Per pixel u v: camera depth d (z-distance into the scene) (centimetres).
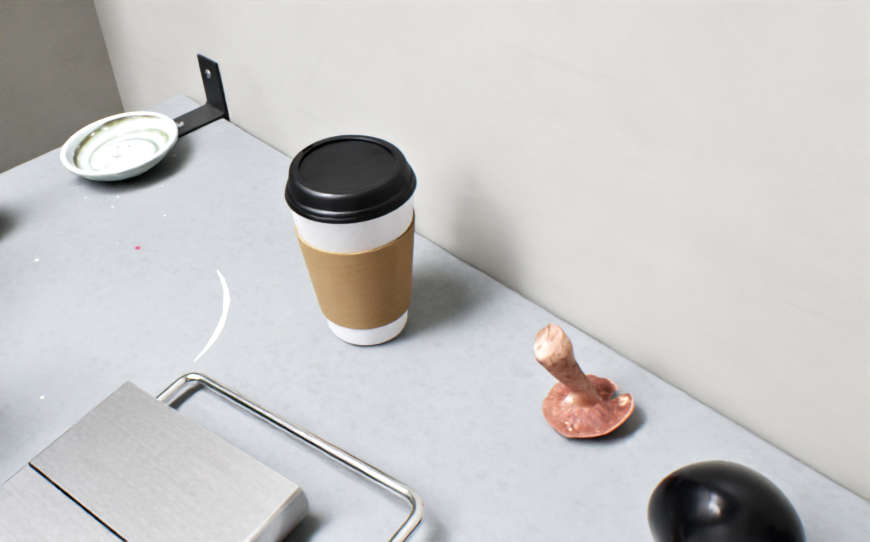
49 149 98.5
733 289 38.1
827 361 35.6
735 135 34.9
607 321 45.9
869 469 36.1
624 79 38.3
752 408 40.0
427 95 50.9
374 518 40.5
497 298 50.5
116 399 47.0
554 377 44.9
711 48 34.1
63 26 93.5
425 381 46.6
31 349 56.0
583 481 39.7
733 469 33.2
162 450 43.4
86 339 55.6
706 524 32.0
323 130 63.1
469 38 45.8
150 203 67.2
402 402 45.7
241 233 61.3
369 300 46.9
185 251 61.0
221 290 56.6
